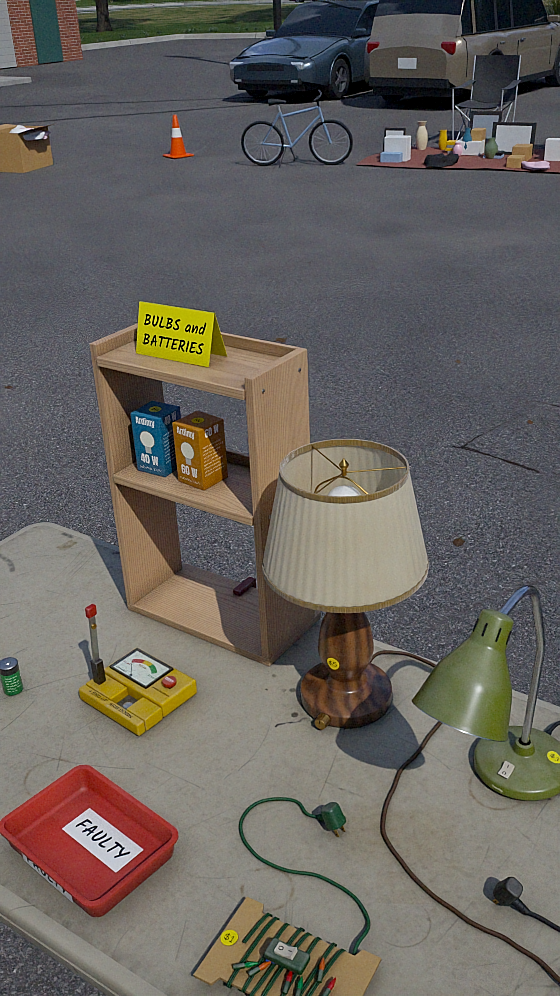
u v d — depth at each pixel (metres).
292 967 1.111
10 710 1.590
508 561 3.282
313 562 1.336
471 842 1.312
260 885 1.263
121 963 1.170
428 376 4.814
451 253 6.899
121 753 1.491
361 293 6.117
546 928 1.190
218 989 1.135
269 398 1.455
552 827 1.329
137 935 1.204
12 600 1.877
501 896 1.202
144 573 1.825
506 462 3.941
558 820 1.340
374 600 1.345
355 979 1.119
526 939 1.178
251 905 1.215
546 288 6.055
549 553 3.316
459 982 1.131
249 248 7.260
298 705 1.573
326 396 4.637
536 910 1.213
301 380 1.520
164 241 7.564
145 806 1.340
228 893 1.254
